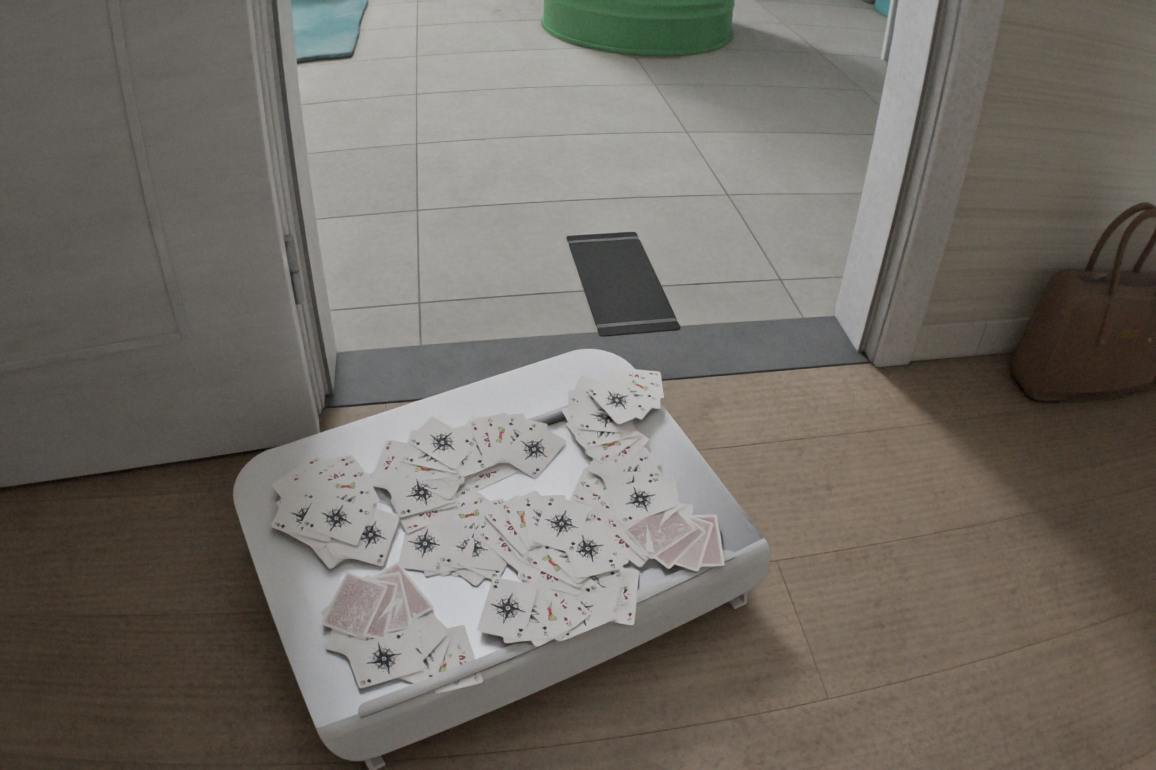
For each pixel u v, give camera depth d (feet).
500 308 4.403
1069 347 3.695
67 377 3.028
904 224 3.685
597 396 3.374
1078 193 3.663
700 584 2.885
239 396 3.336
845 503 3.445
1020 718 2.627
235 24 2.414
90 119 2.442
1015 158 3.484
